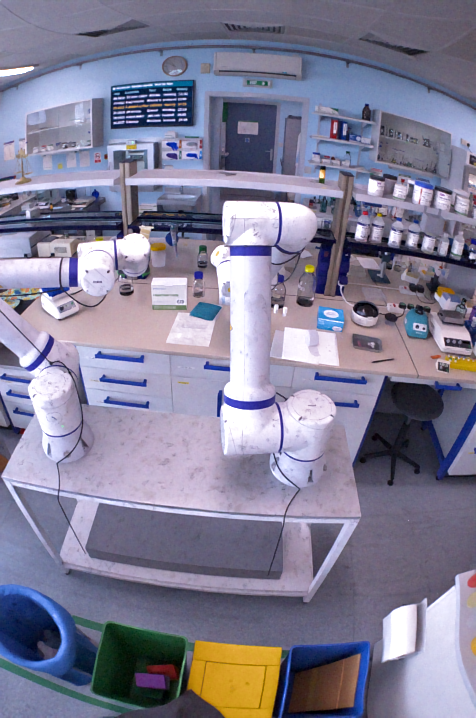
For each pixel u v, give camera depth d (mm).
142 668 1349
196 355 1811
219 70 3528
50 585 1666
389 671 1018
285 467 1266
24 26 1519
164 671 1267
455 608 820
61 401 1194
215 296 2266
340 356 1823
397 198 1882
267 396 1120
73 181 1983
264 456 1381
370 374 1805
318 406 1183
